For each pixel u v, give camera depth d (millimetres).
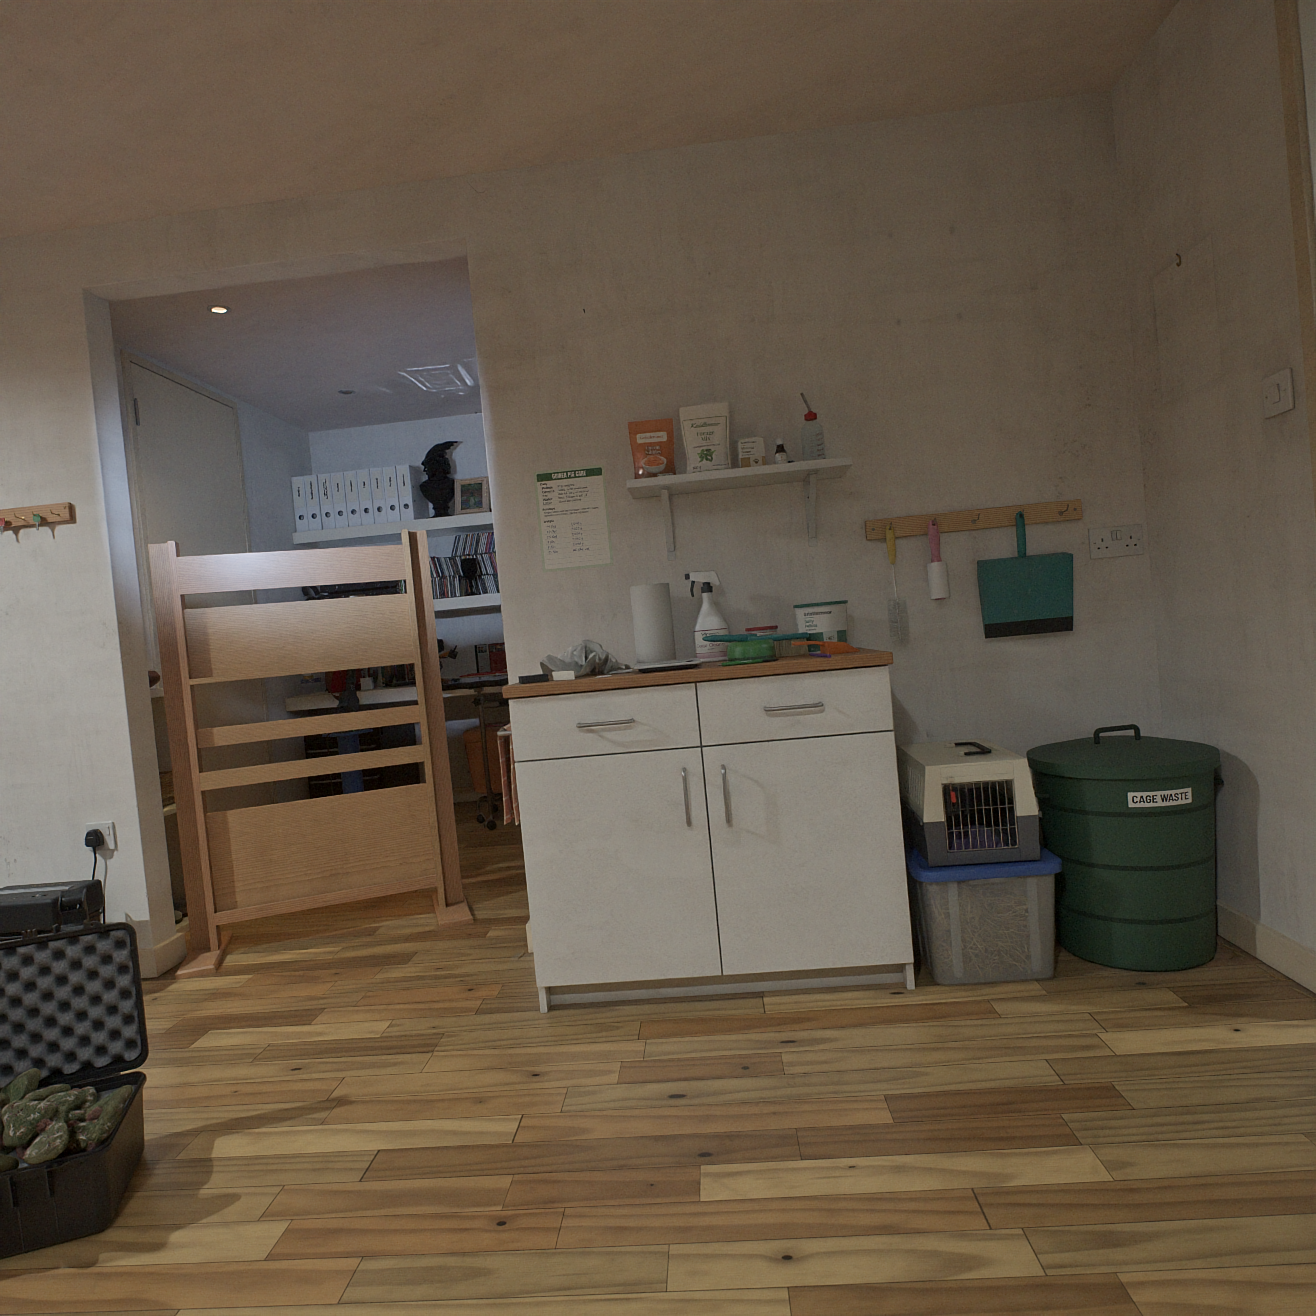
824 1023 1916
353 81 2022
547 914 2076
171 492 3679
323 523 4797
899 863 2016
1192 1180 1300
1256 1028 1718
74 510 2581
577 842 2066
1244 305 1878
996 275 2381
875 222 2399
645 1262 1239
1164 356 2210
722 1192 1377
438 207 2479
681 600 2467
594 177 2447
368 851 2918
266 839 2816
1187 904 1990
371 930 2864
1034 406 2385
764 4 1895
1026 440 2390
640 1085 1727
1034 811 2019
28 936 1622
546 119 2243
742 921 2045
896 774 2010
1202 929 2010
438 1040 2009
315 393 4359
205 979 2548
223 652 2779
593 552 2479
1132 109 2248
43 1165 1373
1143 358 2312
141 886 2604
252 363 3842
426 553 2997
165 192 2412
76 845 2614
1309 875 1836
